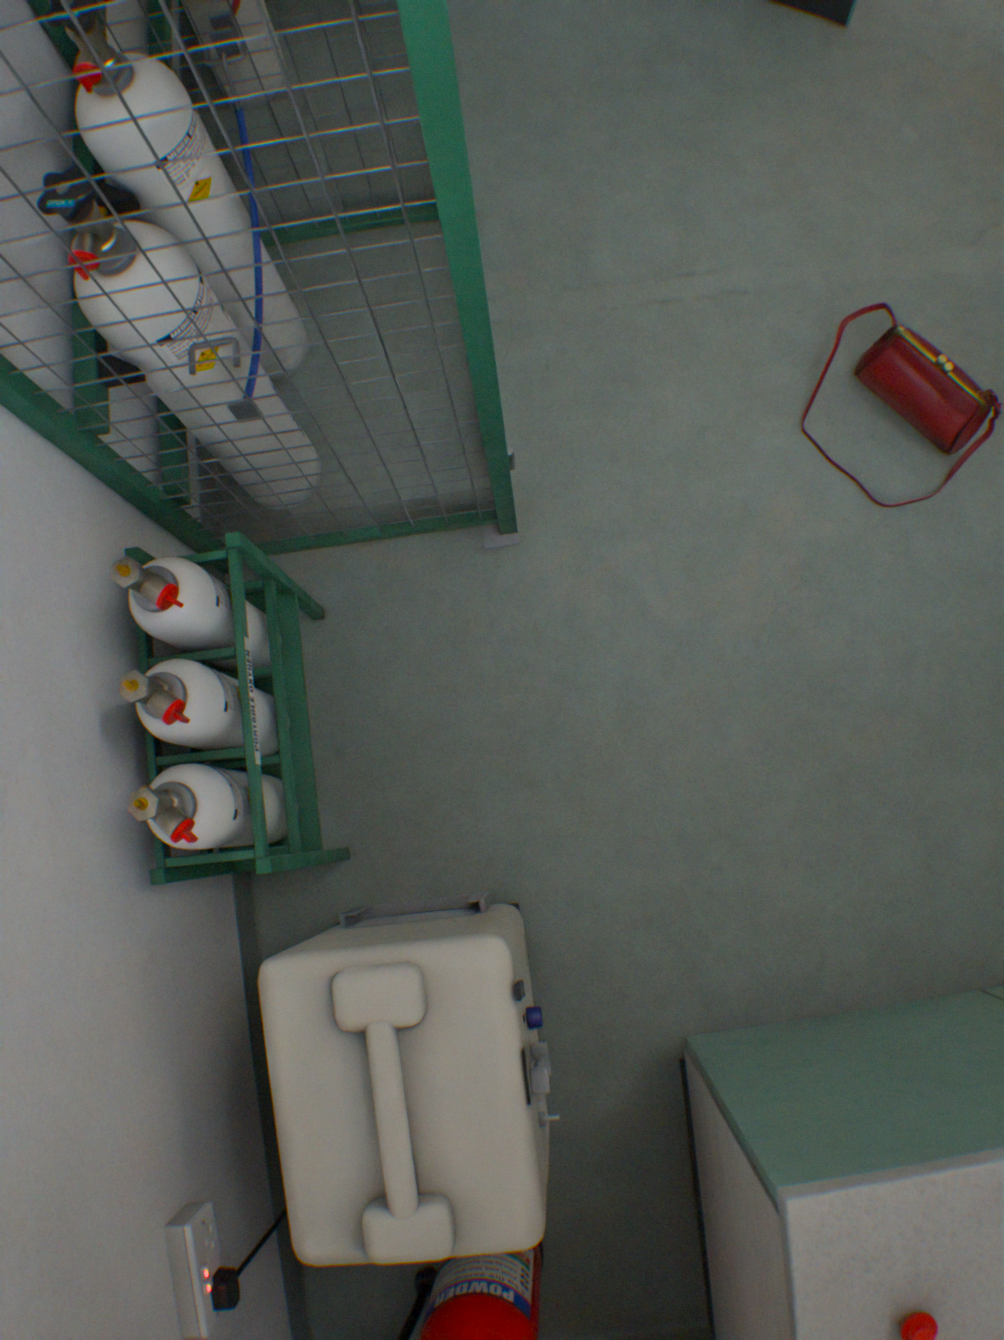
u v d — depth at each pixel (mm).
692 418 1812
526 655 1774
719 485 1791
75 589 1205
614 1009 1682
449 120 705
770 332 1824
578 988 1691
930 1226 792
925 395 1674
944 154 1853
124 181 1240
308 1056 1165
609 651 1765
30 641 1073
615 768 1737
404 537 1817
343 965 1181
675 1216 1625
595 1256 1625
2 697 997
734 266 1847
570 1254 1628
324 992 1174
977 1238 787
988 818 1680
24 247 1145
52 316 1212
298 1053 1166
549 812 1734
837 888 1683
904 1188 799
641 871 1710
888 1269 790
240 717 1317
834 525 1768
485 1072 1149
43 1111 942
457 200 807
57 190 963
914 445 1777
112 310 1112
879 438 1783
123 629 1341
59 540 1175
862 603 1746
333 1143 1149
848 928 1672
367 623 1801
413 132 1932
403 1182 1095
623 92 1914
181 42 604
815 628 1745
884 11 1907
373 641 1795
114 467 1283
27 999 953
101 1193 1024
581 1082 1668
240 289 1548
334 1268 1650
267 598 1482
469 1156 1137
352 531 1737
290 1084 1162
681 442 1807
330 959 1187
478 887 1725
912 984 1651
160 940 1316
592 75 1924
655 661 1757
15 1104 894
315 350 1879
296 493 1783
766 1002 1665
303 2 1998
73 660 1176
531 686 1766
